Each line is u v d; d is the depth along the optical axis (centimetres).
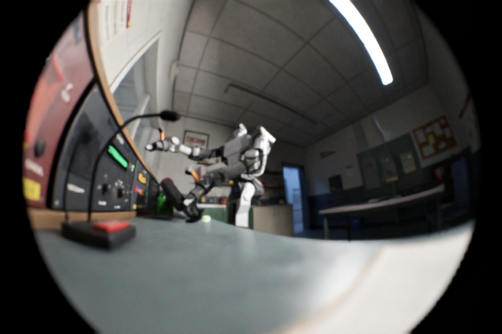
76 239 6.3
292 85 221.8
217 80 207.0
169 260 12.5
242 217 89.8
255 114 305.4
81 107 11.2
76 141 11.8
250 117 315.7
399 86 162.6
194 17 97.9
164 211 64.8
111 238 9.9
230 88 220.0
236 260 15.1
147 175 75.8
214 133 318.1
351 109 269.6
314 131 377.3
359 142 302.8
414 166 163.9
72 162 11.2
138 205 57.5
